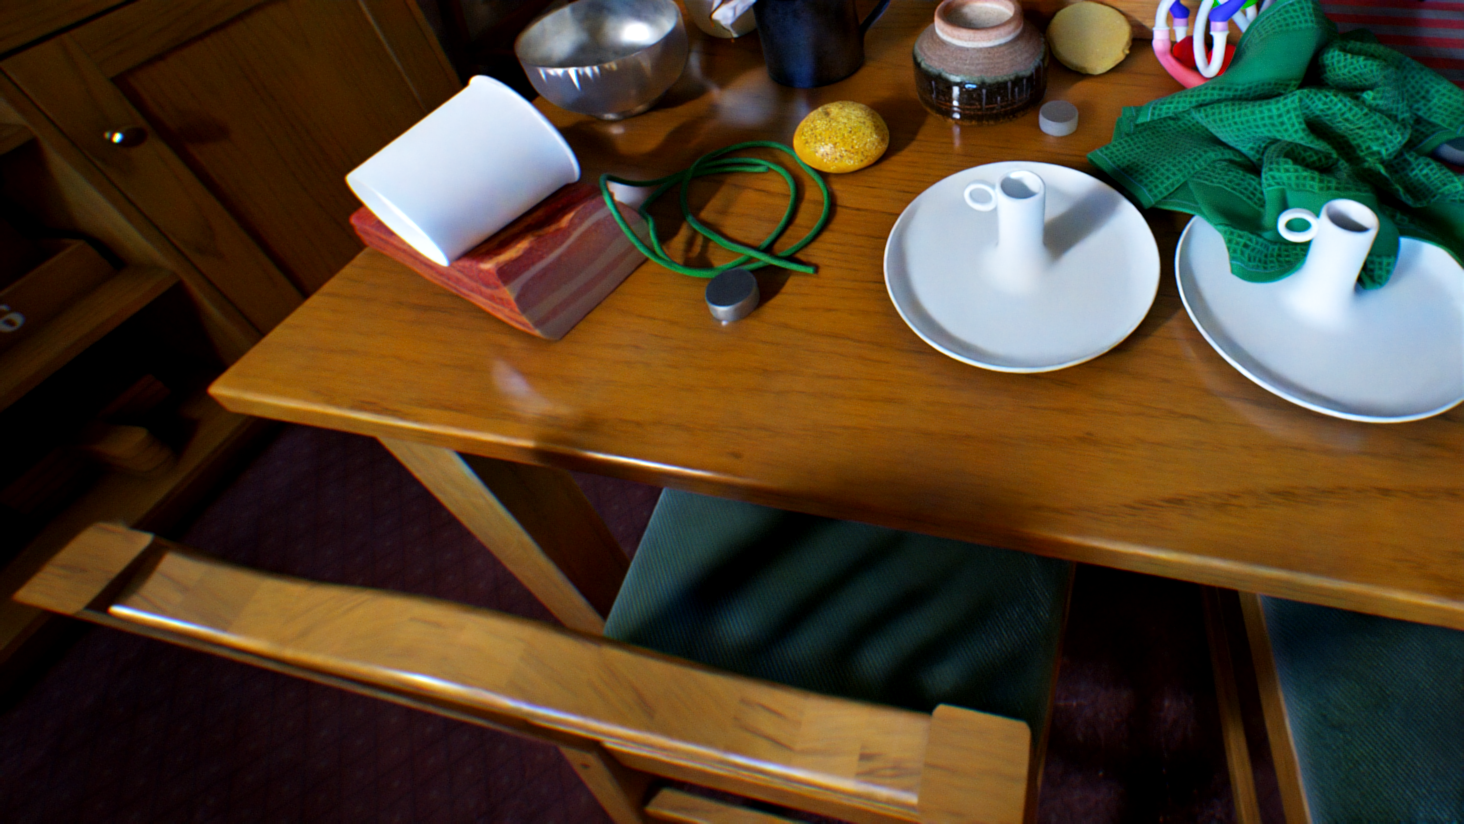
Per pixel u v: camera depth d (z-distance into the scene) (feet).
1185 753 2.789
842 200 1.821
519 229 1.531
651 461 1.297
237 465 3.831
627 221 1.649
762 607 1.918
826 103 2.157
